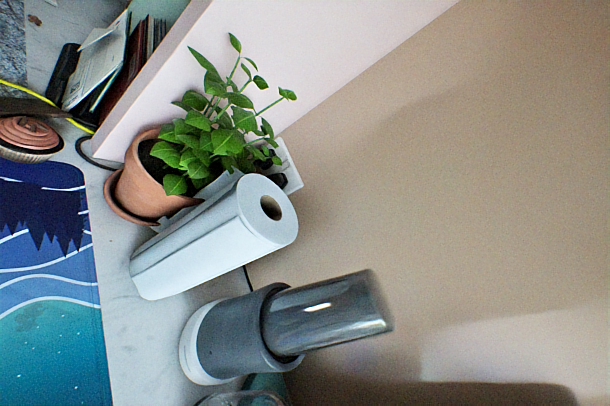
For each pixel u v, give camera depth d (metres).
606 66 0.263
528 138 0.292
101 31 0.379
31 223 0.273
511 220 0.295
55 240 0.283
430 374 0.329
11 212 0.265
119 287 0.313
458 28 0.340
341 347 0.397
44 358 0.232
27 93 0.340
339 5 0.283
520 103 0.299
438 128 0.344
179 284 0.299
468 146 0.324
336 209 0.419
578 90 0.273
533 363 0.276
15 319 0.229
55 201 0.302
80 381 0.243
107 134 0.343
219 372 0.302
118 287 0.312
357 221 0.398
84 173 0.349
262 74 0.338
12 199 0.271
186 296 0.381
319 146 0.446
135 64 0.353
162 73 0.282
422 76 0.360
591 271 0.258
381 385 0.361
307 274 0.440
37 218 0.280
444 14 0.351
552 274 0.273
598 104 0.264
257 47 0.295
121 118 0.322
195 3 0.247
